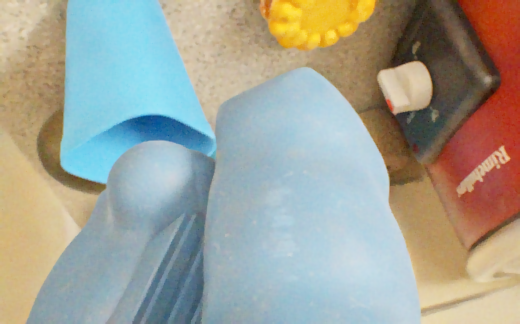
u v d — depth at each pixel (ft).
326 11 0.945
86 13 0.797
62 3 0.879
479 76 0.880
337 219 0.201
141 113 0.669
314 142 0.237
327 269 0.187
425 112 1.069
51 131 0.991
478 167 0.964
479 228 1.020
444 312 2.273
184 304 0.246
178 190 0.246
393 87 1.042
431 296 1.575
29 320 0.258
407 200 1.704
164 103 0.696
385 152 1.481
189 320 0.252
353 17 0.970
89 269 0.253
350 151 0.244
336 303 0.179
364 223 0.206
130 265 0.243
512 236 0.890
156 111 0.677
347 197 0.211
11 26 0.896
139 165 0.247
